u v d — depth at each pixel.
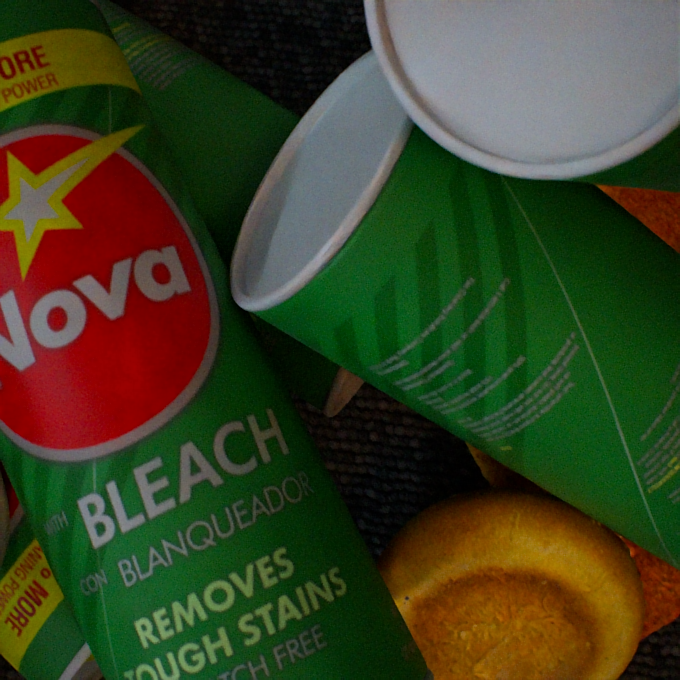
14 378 0.231
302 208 0.247
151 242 0.237
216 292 0.245
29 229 0.230
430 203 0.217
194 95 0.303
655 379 0.243
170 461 0.224
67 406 0.227
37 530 0.239
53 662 0.279
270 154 0.298
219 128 0.300
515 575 0.288
